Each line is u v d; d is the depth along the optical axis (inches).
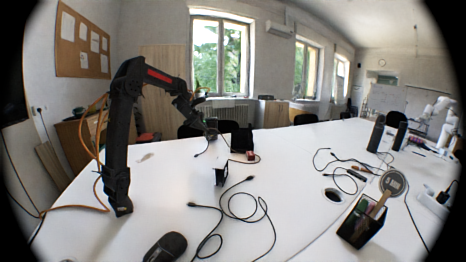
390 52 107.78
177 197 14.57
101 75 53.71
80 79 37.29
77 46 30.88
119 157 10.52
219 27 97.49
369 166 19.08
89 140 31.47
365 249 5.99
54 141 24.05
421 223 4.89
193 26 90.26
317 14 102.61
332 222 10.27
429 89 66.15
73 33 26.32
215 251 8.70
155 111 80.96
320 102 162.62
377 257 4.84
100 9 38.32
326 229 9.68
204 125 22.66
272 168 21.11
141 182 16.26
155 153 24.80
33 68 13.60
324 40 127.08
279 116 120.01
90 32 36.68
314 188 15.79
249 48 114.38
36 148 15.79
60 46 21.97
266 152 26.61
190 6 75.51
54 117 24.40
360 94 175.21
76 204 9.54
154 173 18.64
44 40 14.67
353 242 6.96
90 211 9.53
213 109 107.04
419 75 76.38
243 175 19.44
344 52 148.36
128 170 11.52
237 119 120.21
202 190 16.13
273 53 114.67
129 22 64.94
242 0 86.76
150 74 13.41
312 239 9.01
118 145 10.40
